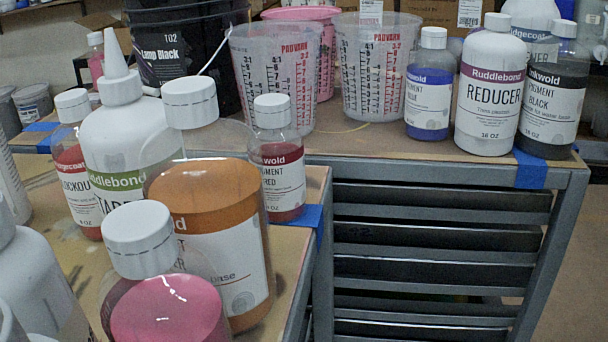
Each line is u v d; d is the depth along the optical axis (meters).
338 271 0.663
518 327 0.596
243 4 0.581
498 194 0.533
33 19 2.768
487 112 0.455
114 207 0.284
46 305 0.140
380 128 0.563
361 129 0.563
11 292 0.127
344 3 1.850
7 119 2.926
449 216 0.546
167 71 0.565
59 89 3.035
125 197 0.279
